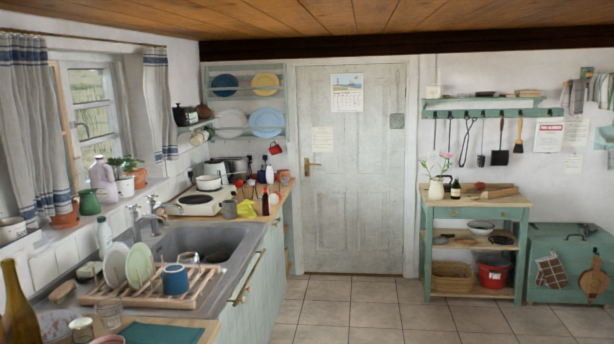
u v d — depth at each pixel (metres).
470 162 3.062
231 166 3.013
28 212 1.446
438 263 3.200
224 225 2.271
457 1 1.548
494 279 2.948
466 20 2.237
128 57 2.411
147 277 1.675
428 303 2.963
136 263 1.631
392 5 1.595
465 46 2.891
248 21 1.971
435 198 2.810
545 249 2.766
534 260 2.794
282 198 2.715
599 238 2.772
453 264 3.188
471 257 3.232
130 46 2.207
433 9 1.751
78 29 1.801
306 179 3.277
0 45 1.323
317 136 3.179
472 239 2.910
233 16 1.774
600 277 2.714
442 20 2.196
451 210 2.784
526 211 2.734
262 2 1.429
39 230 1.423
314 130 3.171
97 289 1.597
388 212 3.267
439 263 3.199
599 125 2.897
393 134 3.113
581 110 2.726
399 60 2.940
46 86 1.527
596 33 2.777
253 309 2.119
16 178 1.405
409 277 3.318
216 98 3.087
